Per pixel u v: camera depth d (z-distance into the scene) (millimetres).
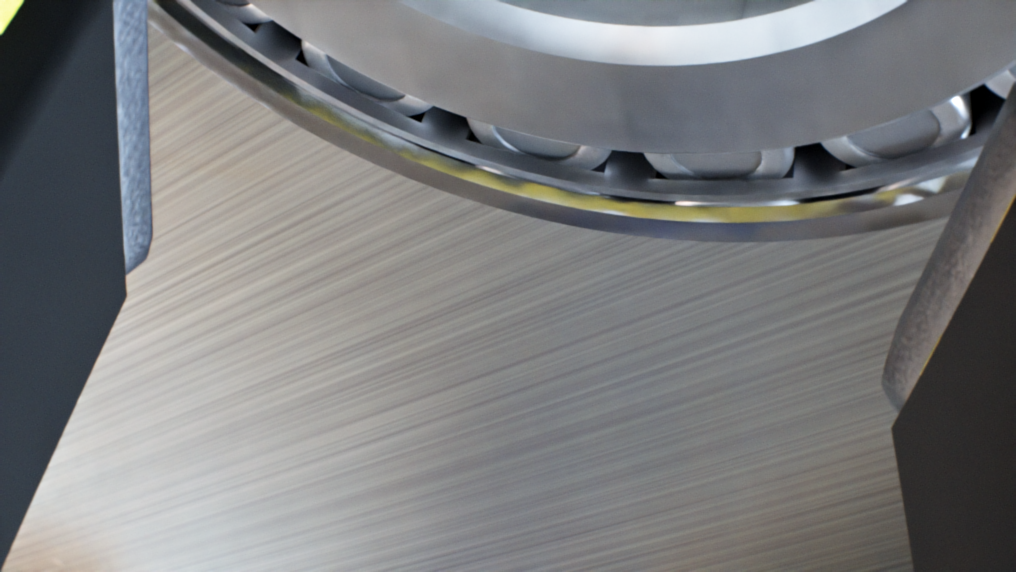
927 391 68
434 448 199
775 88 114
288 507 219
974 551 61
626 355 177
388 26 120
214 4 130
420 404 194
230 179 174
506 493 202
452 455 199
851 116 114
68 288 62
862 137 122
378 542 219
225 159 172
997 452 59
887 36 108
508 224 167
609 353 177
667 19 116
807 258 159
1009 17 104
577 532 204
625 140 122
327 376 195
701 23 115
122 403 212
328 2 120
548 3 119
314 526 221
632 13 118
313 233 177
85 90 57
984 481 60
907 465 69
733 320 168
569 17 118
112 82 60
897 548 189
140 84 64
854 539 190
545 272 171
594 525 202
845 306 162
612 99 119
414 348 186
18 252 54
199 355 199
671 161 129
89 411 216
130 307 196
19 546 253
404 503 210
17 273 55
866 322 163
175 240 184
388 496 210
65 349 63
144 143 67
